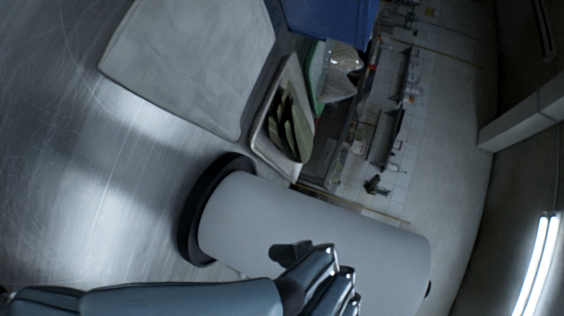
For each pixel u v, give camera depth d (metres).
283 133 0.464
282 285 0.081
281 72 0.384
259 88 0.363
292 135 0.487
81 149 0.135
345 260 0.241
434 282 2.440
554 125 1.509
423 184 2.784
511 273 1.560
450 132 2.857
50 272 0.121
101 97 0.139
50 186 0.117
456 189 2.665
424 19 3.358
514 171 2.067
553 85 1.338
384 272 0.229
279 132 0.468
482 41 3.045
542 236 1.321
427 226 2.644
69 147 0.125
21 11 0.070
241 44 0.271
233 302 0.071
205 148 0.281
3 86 0.075
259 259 0.262
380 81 3.251
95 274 0.164
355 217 0.286
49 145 0.111
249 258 0.267
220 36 0.231
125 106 0.161
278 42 0.369
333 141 2.545
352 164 3.050
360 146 3.084
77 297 0.061
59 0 0.088
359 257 0.240
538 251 1.310
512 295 1.410
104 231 0.168
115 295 0.063
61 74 0.107
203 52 0.216
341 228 0.265
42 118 0.103
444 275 2.431
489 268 1.933
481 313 1.706
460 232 2.520
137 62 0.146
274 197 0.296
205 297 0.071
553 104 1.341
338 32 0.334
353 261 0.239
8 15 0.064
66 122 0.119
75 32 0.105
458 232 2.526
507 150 2.313
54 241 0.124
